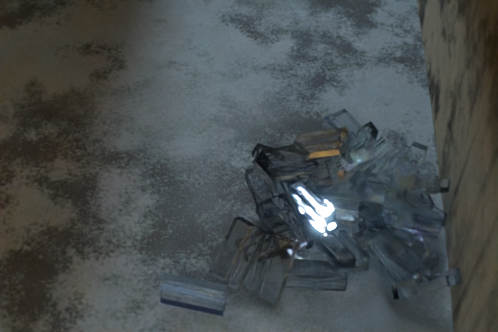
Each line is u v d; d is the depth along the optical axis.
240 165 1.429
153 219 1.334
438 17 1.552
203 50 1.650
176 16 1.729
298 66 1.629
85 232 1.307
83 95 1.539
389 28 1.738
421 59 1.668
